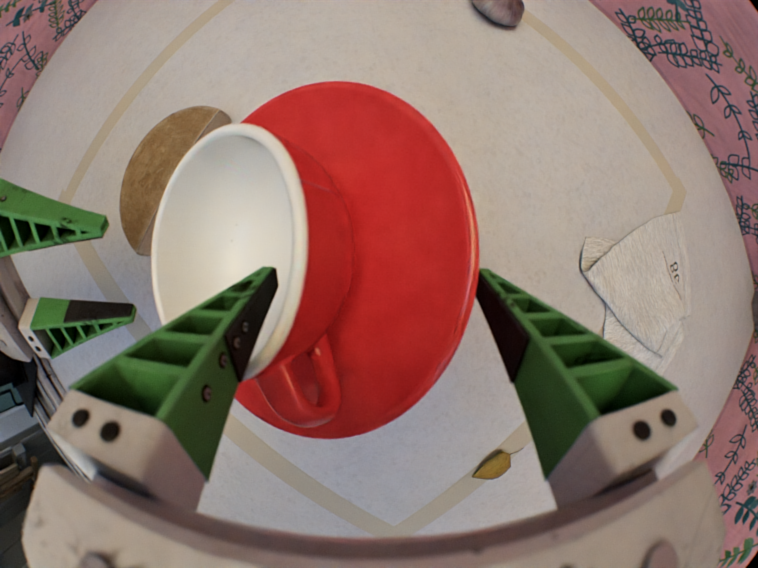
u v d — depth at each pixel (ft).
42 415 0.753
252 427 0.823
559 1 0.730
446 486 0.830
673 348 0.797
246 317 0.255
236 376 0.235
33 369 0.708
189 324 0.237
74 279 0.805
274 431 0.823
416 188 0.370
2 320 0.226
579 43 0.744
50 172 0.781
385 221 0.405
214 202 0.437
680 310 0.689
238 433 0.824
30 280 0.808
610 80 0.751
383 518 0.839
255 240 0.477
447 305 0.343
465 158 0.779
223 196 0.439
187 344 0.203
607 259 0.774
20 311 0.277
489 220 0.787
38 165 0.778
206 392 0.179
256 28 0.755
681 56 0.523
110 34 0.741
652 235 0.774
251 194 0.452
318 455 0.826
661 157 0.764
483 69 0.762
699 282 0.789
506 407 0.815
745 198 0.628
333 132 0.426
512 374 0.237
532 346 0.212
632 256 0.771
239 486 0.837
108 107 0.768
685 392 0.816
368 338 0.416
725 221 0.770
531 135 0.772
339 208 0.316
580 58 0.749
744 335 0.801
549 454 0.165
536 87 0.762
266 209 0.462
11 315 0.257
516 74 0.761
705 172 0.760
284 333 0.269
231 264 0.481
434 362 0.343
